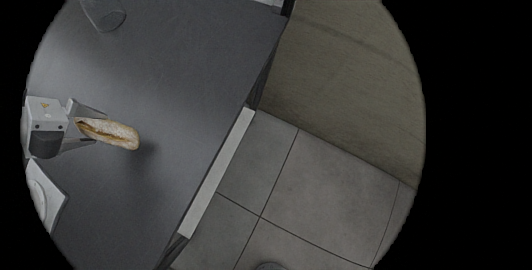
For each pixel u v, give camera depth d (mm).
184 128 405
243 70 447
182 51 475
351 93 760
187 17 517
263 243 1080
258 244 1079
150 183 369
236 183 1204
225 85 436
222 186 1202
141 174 376
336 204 1129
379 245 1014
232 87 433
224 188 1197
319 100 923
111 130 316
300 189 1173
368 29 488
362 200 1125
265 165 1234
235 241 1091
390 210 1084
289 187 1181
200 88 436
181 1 544
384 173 1170
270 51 463
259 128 1320
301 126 1265
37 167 372
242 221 1128
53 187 356
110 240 334
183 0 545
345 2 460
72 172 382
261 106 1306
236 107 416
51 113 223
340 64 665
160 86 443
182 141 395
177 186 365
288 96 1036
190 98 428
